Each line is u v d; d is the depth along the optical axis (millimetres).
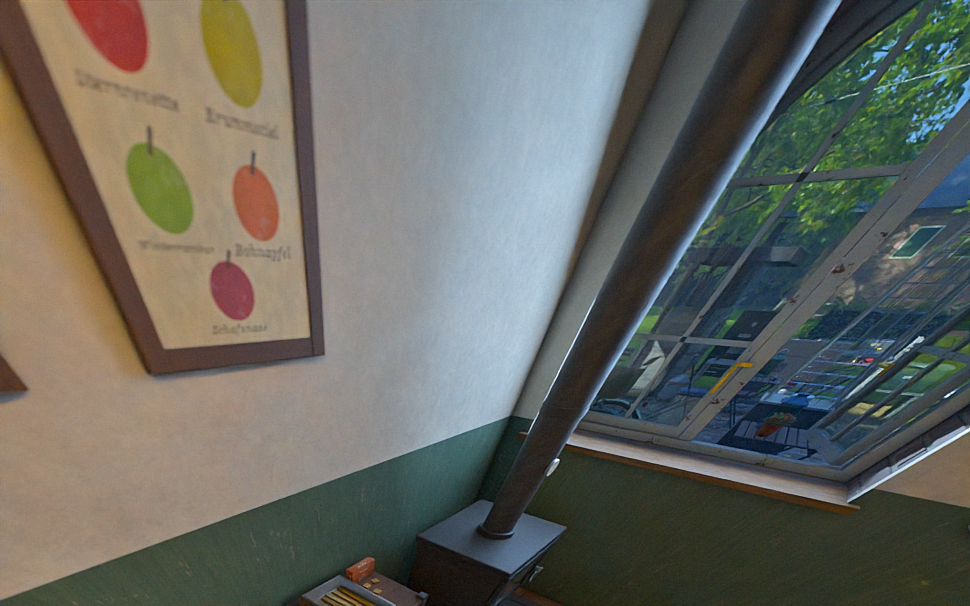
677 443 1400
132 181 382
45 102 316
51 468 522
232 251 480
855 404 1298
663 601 1650
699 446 1364
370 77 468
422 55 489
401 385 912
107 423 531
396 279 696
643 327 16111
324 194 521
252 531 902
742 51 480
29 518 546
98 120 342
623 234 979
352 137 498
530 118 657
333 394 783
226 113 394
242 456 732
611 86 729
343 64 442
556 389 893
